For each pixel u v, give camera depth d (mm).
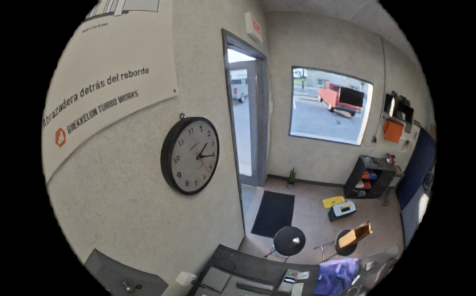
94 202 99
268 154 2163
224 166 636
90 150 106
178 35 235
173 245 306
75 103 57
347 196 1577
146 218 227
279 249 825
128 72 153
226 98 561
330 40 934
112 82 126
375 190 1196
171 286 222
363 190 1464
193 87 355
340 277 204
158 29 168
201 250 477
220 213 654
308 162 1985
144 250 190
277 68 1479
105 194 131
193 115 380
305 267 416
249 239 1424
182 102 327
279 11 975
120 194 168
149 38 161
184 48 274
